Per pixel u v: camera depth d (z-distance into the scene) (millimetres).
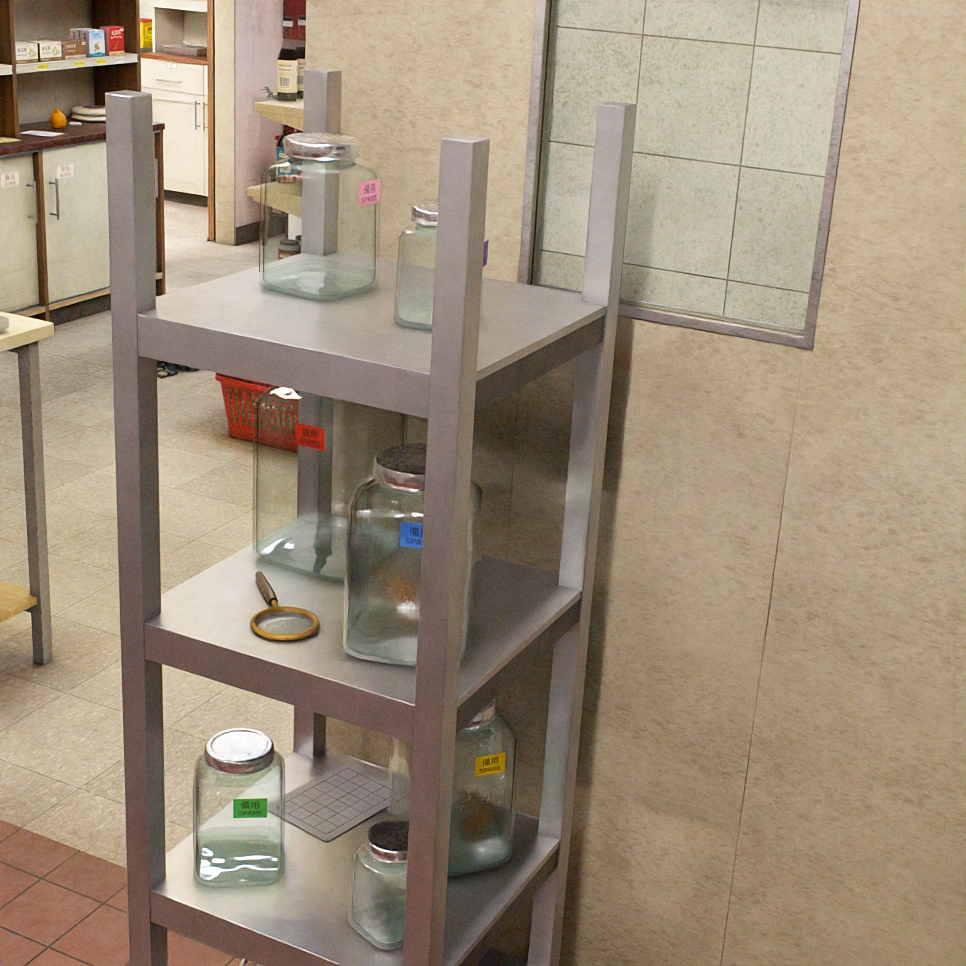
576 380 2024
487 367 1690
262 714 3643
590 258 1965
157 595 1959
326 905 2078
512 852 2219
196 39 9345
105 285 6850
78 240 6630
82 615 4075
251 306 1870
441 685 1759
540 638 2015
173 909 2076
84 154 6551
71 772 3361
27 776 3336
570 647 2150
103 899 2951
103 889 2980
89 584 4255
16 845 3098
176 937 2857
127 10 6844
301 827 2243
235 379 5314
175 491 4938
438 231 1590
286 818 2262
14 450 5203
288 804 2297
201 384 6003
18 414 5549
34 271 6458
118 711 3618
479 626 1993
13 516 4672
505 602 2065
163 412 5662
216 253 8132
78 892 2967
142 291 1805
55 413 5582
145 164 1762
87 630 3996
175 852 2172
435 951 1902
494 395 1725
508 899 2114
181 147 9162
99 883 2997
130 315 1808
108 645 3925
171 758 3438
